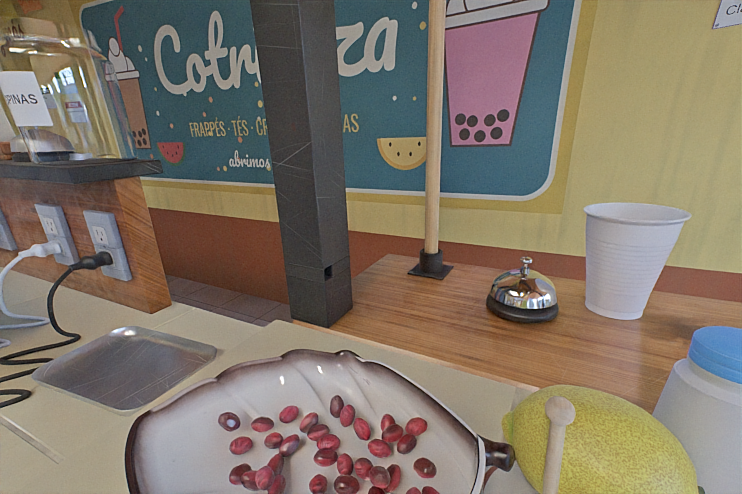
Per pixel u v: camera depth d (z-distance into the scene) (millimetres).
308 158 389
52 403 448
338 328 455
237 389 311
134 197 595
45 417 427
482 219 1807
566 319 452
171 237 3171
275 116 393
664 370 360
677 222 389
